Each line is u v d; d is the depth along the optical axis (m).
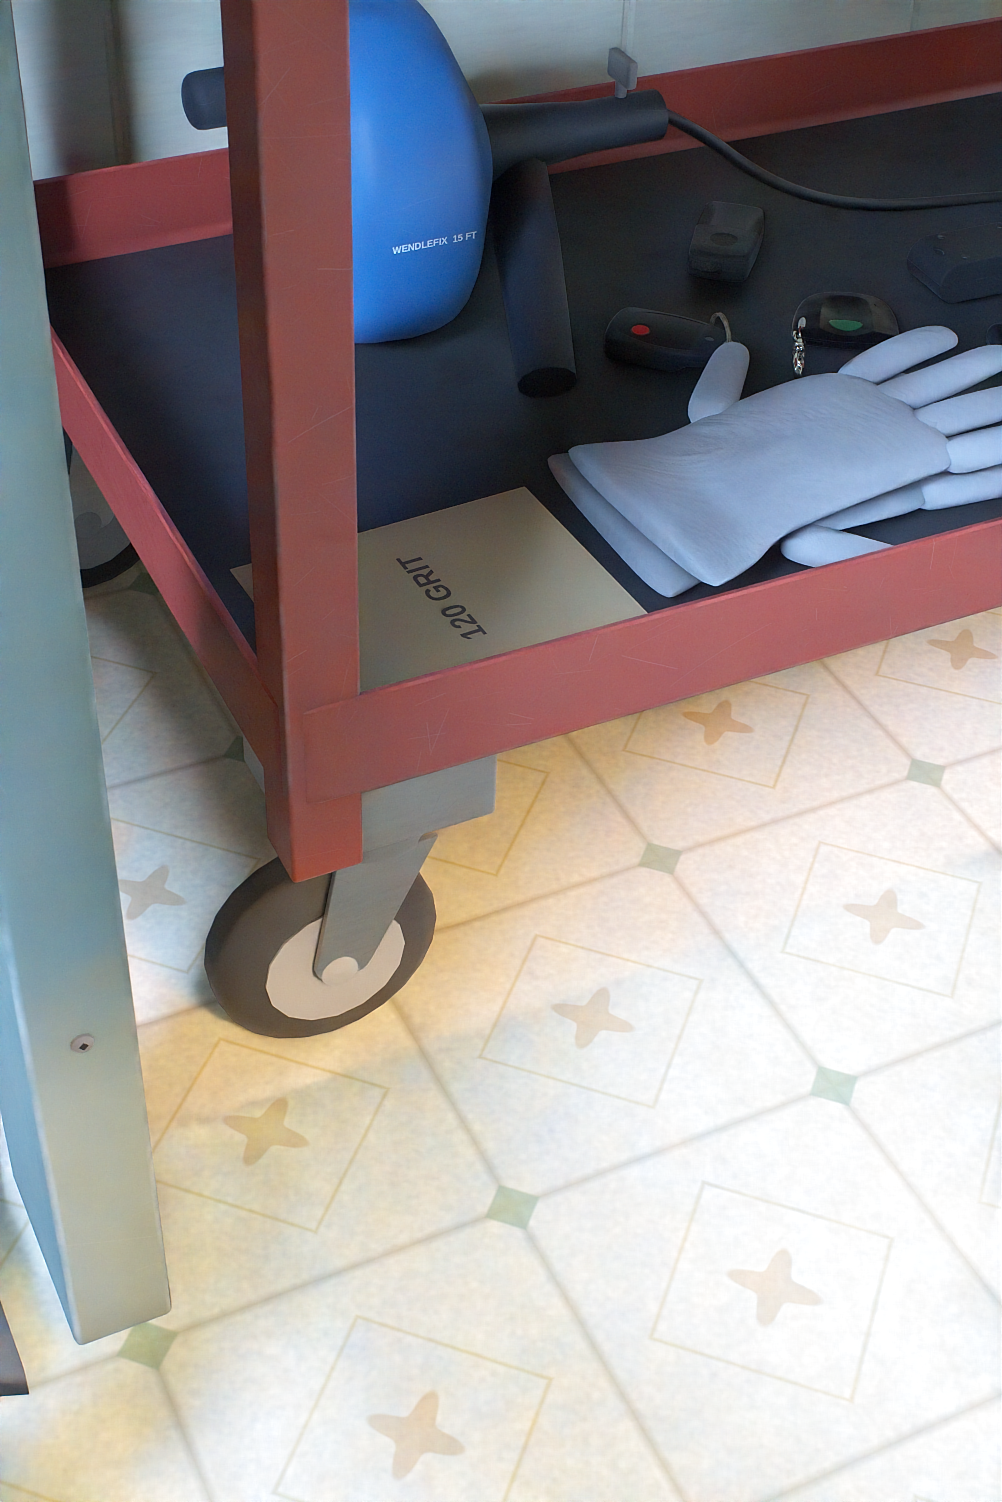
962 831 1.006
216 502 0.897
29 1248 0.807
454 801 0.801
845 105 1.223
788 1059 0.893
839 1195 0.839
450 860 0.980
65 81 1.067
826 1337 0.788
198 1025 0.897
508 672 0.757
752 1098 0.876
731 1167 0.848
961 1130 0.866
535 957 0.934
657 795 1.019
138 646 1.096
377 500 0.902
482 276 1.059
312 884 0.830
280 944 0.837
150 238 1.075
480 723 0.767
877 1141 0.860
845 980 0.929
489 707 0.764
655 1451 0.749
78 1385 0.762
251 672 0.746
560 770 1.031
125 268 1.054
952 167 1.175
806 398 0.910
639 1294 0.800
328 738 0.737
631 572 0.867
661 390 0.979
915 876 0.981
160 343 0.998
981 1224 0.830
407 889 0.843
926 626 0.850
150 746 1.035
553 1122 0.863
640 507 0.859
